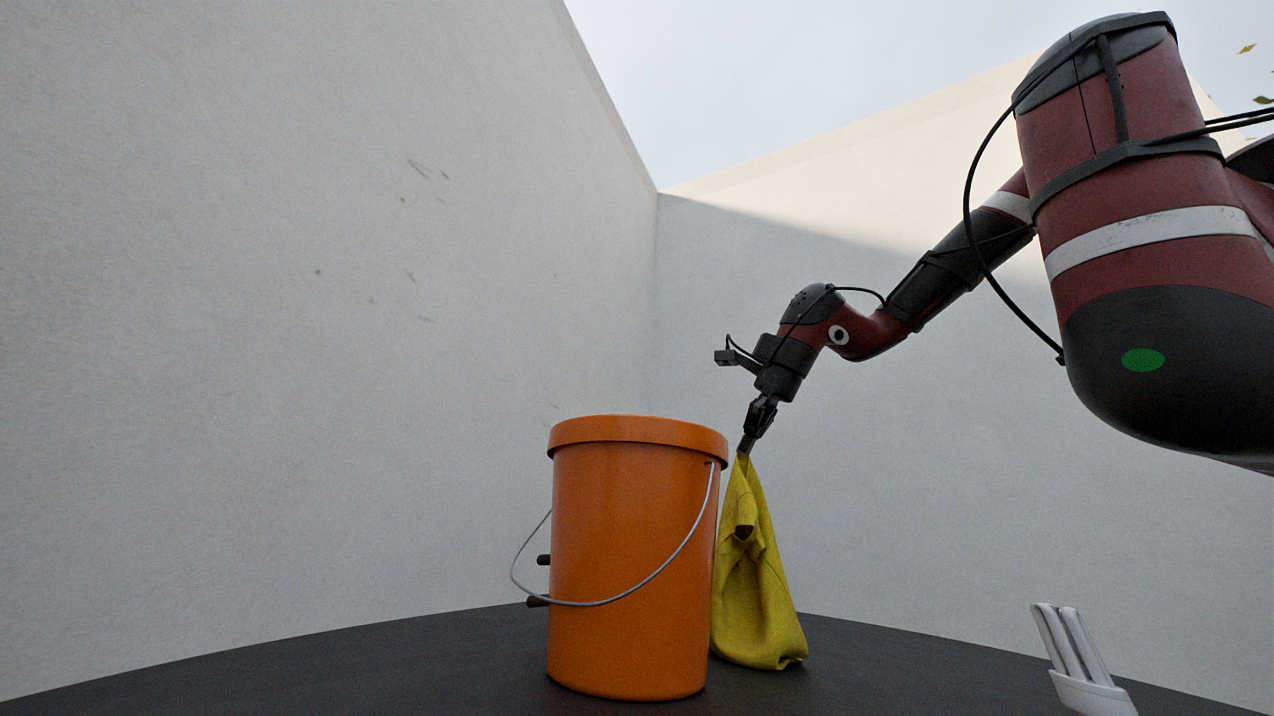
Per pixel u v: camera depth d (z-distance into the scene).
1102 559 1.319
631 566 0.436
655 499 0.459
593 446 0.489
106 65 0.642
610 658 0.411
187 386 0.644
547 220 1.568
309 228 0.816
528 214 1.463
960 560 1.433
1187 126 0.439
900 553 1.503
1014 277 1.711
